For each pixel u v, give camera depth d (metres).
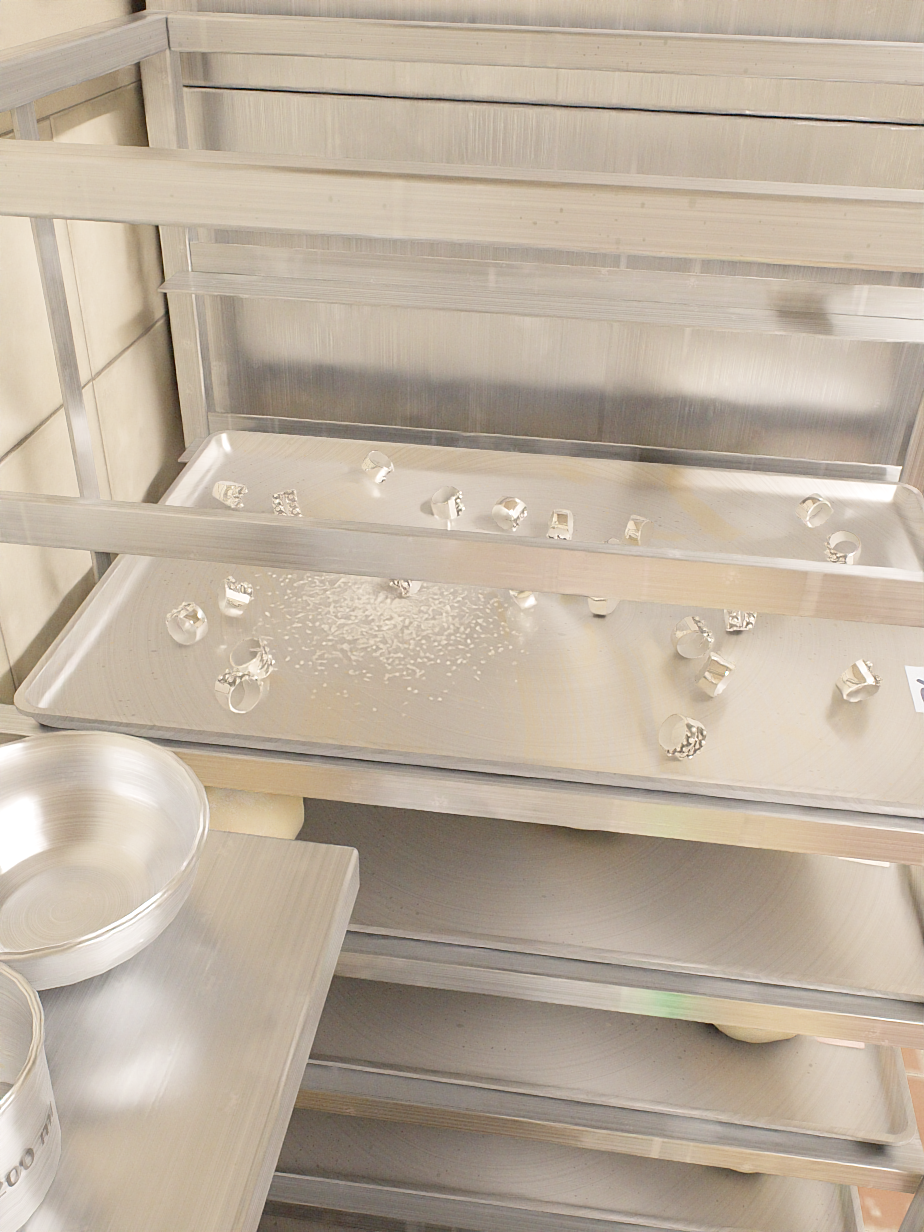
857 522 0.907
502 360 1.008
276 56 0.898
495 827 0.819
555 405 1.024
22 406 0.810
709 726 0.685
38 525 0.551
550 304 0.887
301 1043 0.411
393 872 0.780
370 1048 0.835
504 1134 0.780
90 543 0.553
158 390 1.053
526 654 0.743
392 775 0.611
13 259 0.778
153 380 1.039
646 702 0.703
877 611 0.515
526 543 0.571
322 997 0.441
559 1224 0.882
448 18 0.864
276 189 0.425
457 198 0.418
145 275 0.997
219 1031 0.409
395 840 0.806
